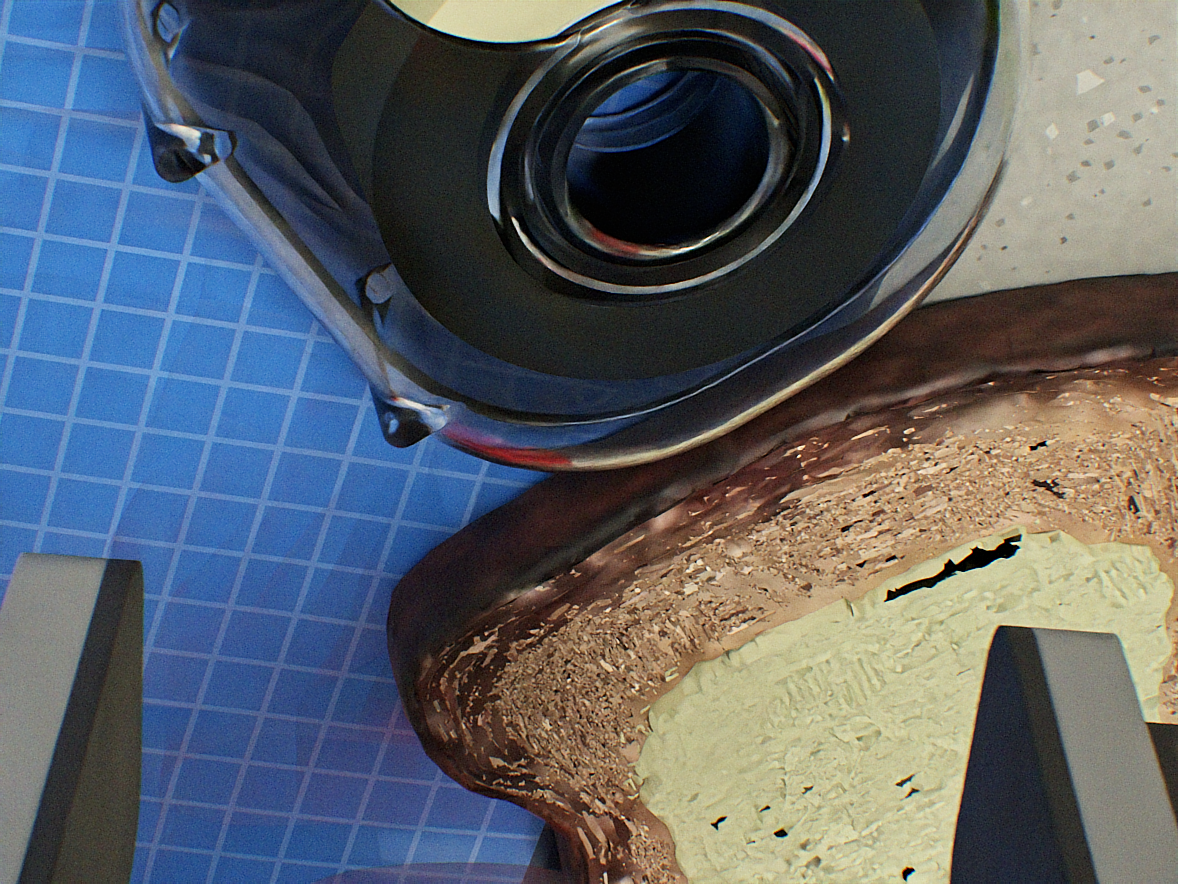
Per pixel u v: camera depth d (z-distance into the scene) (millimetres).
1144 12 300
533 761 333
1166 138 311
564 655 323
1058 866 147
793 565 321
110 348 307
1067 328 312
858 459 313
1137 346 311
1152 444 320
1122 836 149
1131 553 328
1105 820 150
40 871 139
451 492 326
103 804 157
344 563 331
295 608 334
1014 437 315
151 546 325
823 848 348
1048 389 313
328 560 330
